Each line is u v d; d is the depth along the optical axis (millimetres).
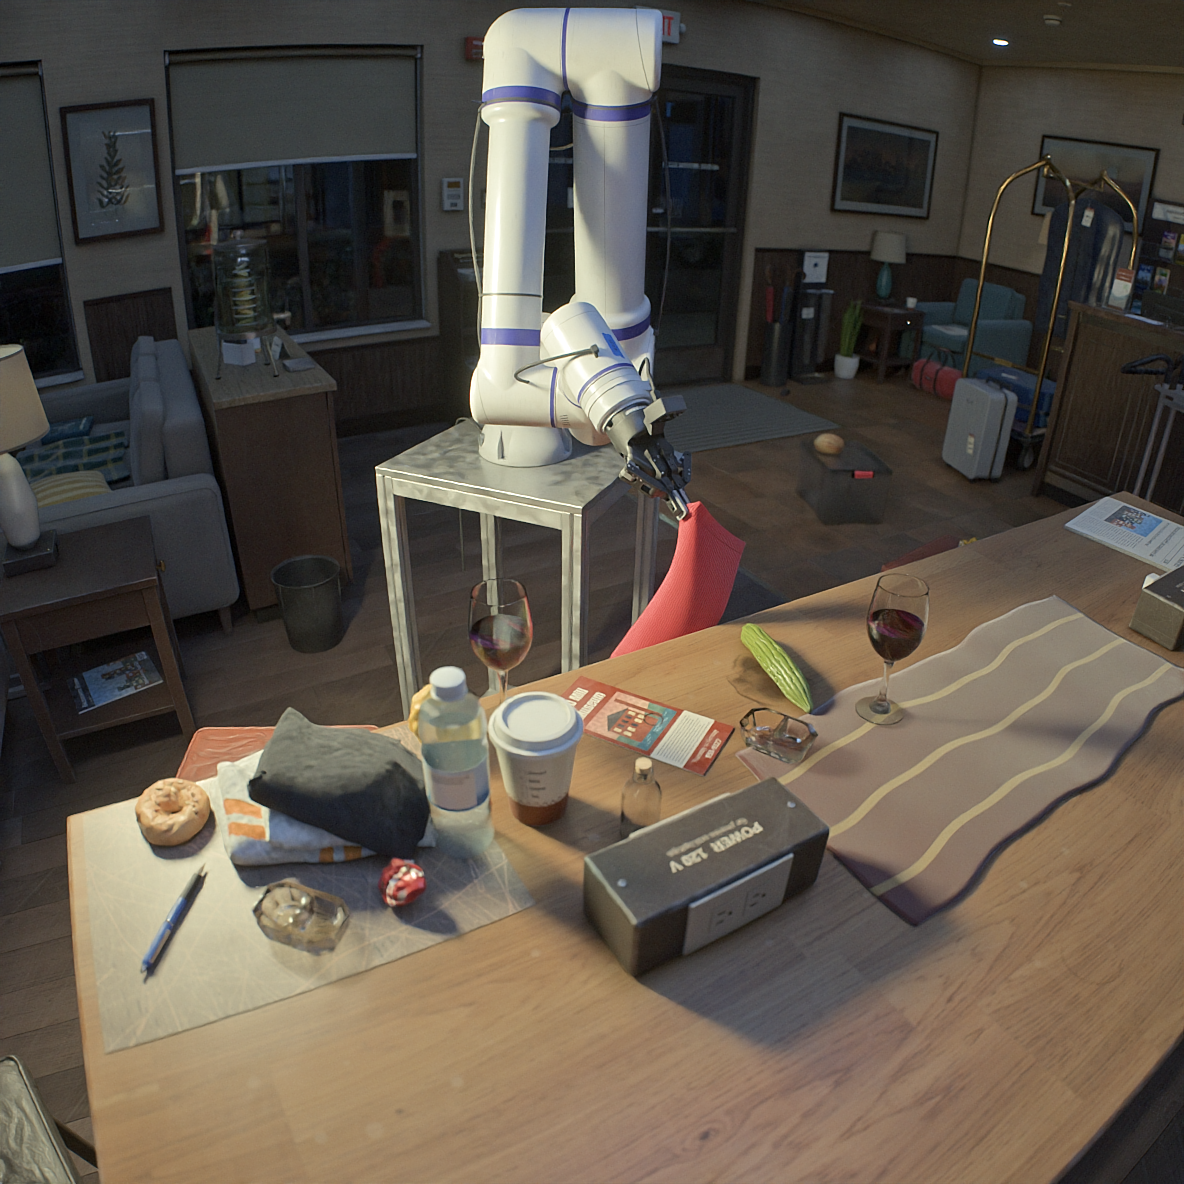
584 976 663
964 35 5023
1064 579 1358
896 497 4143
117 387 3576
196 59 3338
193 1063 547
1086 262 4460
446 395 4848
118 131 3255
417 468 1615
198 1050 558
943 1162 504
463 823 745
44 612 1814
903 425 5298
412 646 1841
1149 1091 1335
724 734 961
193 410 2537
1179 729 974
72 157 3190
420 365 4711
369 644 2759
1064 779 888
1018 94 5709
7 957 1494
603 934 690
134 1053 544
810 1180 499
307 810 723
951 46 5523
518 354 1266
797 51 5015
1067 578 1362
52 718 1949
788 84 5106
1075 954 670
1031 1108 536
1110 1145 1244
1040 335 6233
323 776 743
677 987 656
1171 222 4948
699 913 658
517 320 1250
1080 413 3924
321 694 2495
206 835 771
